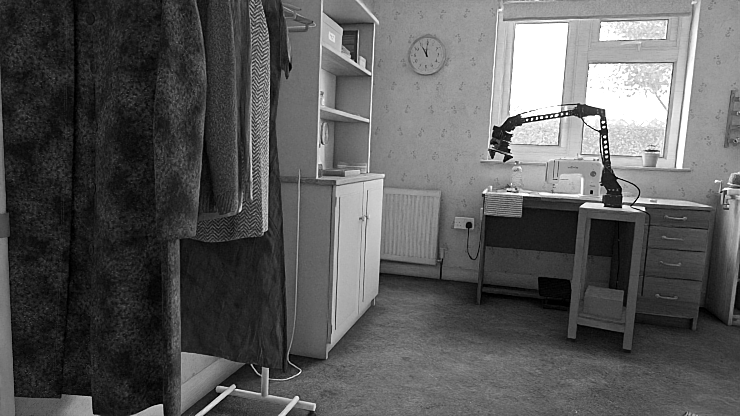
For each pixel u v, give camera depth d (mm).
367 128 2984
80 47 961
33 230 986
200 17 998
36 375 1014
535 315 3035
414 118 3781
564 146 3659
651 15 3317
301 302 2266
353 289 2530
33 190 978
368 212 2710
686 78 3364
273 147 1309
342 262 2319
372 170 3911
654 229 2871
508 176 3637
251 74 1082
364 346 2436
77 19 957
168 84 853
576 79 3573
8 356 826
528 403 1935
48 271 997
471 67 3631
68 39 949
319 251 2217
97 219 938
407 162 3829
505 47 3683
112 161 904
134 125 896
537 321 2924
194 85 898
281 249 1343
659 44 3429
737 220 2972
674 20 3390
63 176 981
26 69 954
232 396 1892
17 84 955
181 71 877
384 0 3753
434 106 3731
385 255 3846
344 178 2301
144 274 945
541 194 3171
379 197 2929
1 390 824
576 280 2578
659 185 3376
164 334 909
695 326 2877
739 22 3161
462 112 3680
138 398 968
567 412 1878
